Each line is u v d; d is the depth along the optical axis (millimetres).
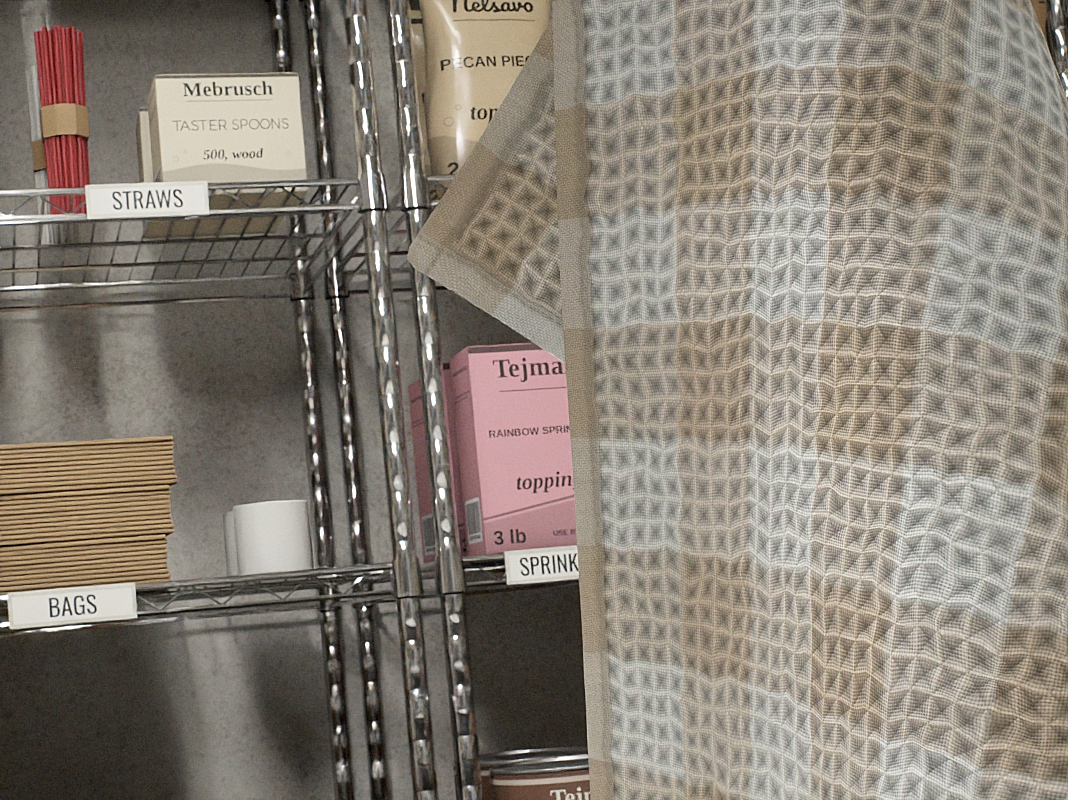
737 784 461
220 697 2445
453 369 2113
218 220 2161
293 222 2505
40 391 2443
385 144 2593
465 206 508
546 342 508
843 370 424
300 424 2515
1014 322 404
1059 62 2143
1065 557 385
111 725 2409
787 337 442
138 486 2011
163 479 2014
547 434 2058
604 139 495
